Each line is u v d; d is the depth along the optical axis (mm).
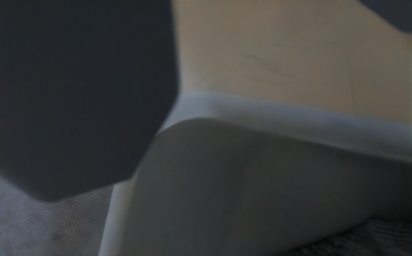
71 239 191
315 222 154
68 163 56
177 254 149
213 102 104
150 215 129
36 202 198
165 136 117
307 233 155
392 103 141
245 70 174
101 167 61
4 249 208
